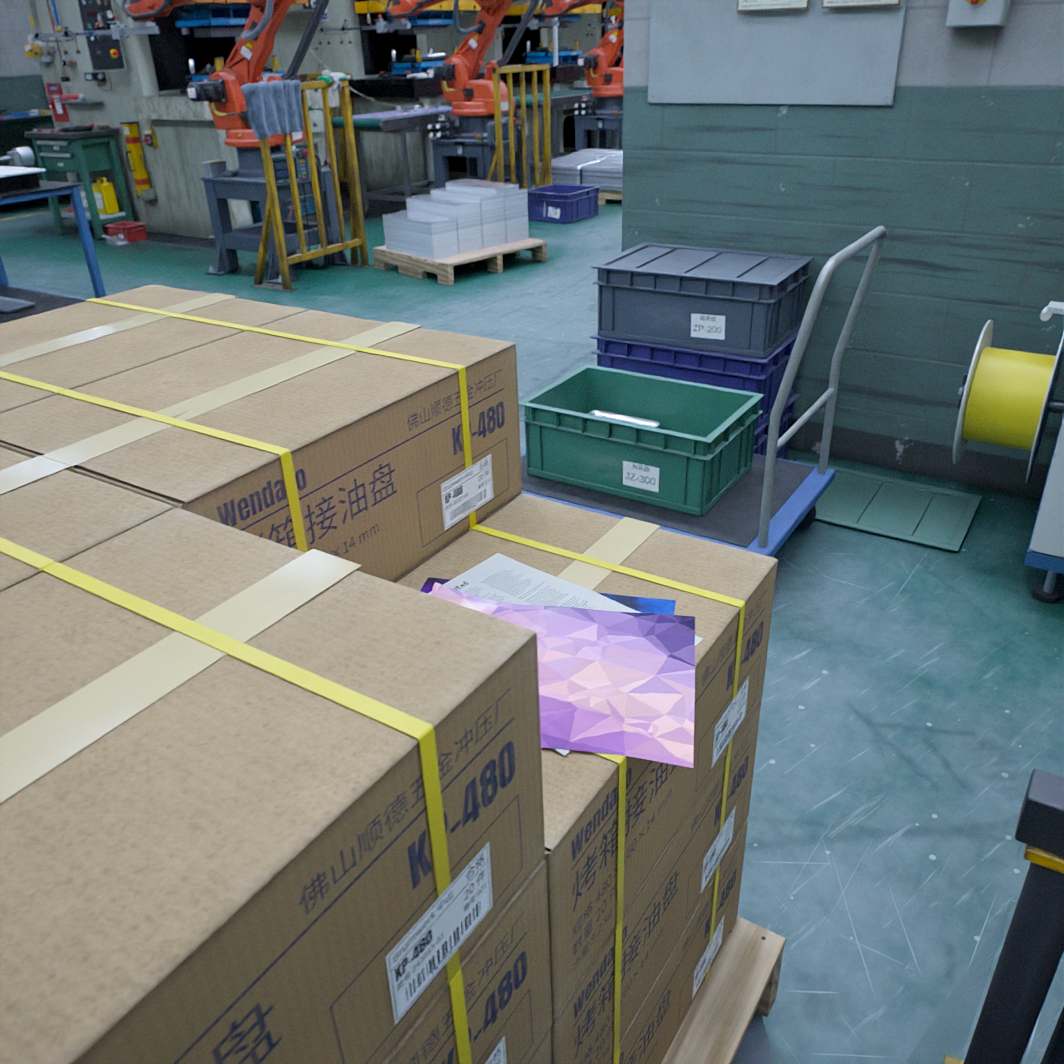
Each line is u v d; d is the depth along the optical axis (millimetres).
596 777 740
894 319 2925
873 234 2195
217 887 403
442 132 7630
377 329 1177
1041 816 706
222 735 493
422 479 1018
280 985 434
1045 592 2399
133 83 7039
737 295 2723
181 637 574
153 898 399
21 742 491
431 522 1051
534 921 679
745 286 2698
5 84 8964
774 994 1333
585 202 7543
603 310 2975
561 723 796
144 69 6990
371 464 938
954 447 2428
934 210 2729
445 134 7564
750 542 2336
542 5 9297
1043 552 2290
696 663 871
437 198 5996
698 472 2416
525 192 6066
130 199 7644
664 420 2826
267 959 420
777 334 2817
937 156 2665
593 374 2897
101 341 1173
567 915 737
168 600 615
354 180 5955
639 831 844
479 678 530
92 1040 342
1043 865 719
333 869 448
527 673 575
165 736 494
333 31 8702
